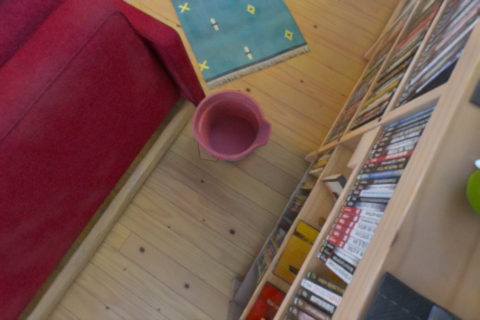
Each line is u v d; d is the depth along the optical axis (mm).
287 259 691
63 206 767
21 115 495
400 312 233
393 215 284
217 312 1090
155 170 1229
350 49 1370
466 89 300
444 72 437
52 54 515
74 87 561
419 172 286
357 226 398
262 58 1354
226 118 1279
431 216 268
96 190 886
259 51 1363
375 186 422
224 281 1117
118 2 742
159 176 1222
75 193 784
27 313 1093
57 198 721
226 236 1159
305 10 1427
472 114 293
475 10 451
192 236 1160
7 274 711
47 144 578
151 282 1118
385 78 750
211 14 1417
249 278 915
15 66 509
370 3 1435
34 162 572
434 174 278
